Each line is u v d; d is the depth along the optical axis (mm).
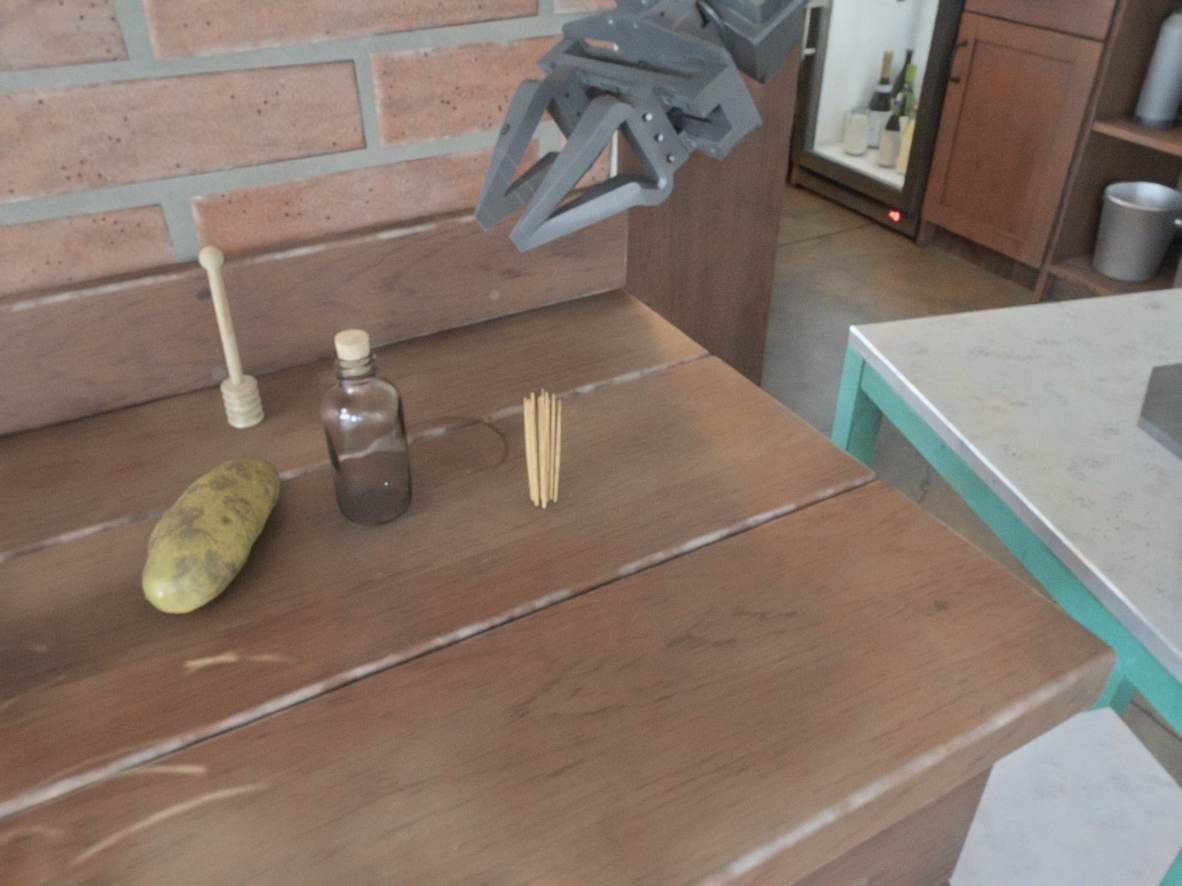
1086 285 2620
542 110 492
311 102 585
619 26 471
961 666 428
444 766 382
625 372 638
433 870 345
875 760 386
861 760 386
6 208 534
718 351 2182
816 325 2647
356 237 617
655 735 395
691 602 459
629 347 666
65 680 416
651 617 451
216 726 398
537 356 654
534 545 492
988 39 2652
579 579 472
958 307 2746
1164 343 816
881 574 477
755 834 358
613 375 634
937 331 830
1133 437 697
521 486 533
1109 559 587
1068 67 2481
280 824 360
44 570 473
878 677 422
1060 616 454
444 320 676
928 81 2832
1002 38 2614
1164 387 738
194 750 387
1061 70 2500
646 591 465
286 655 429
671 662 428
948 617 453
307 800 368
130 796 369
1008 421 713
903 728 399
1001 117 2692
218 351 605
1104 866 979
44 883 340
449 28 607
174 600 433
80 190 547
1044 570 627
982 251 2950
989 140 2746
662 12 460
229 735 393
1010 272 2882
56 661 425
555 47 530
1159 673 541
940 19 2738
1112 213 2562
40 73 511
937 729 399
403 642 436
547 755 386
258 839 355
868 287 2849
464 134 645
